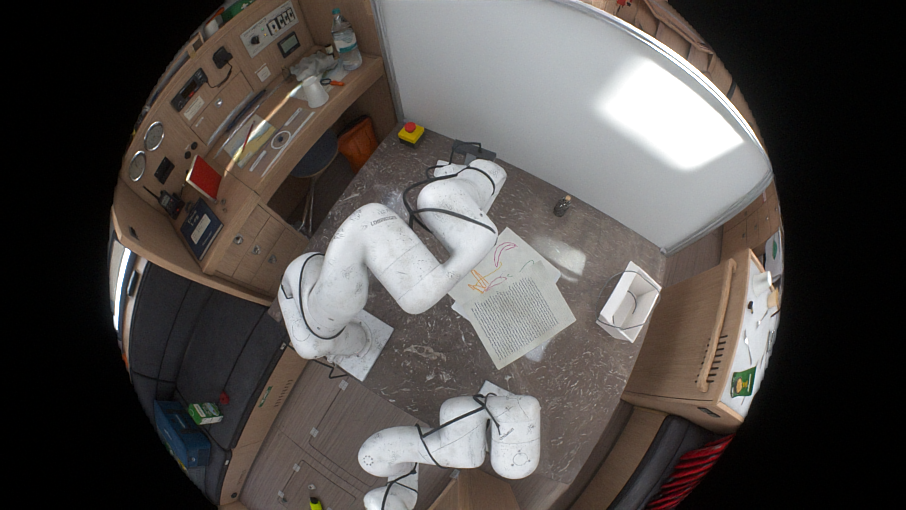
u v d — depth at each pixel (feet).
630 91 1.650
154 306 2.858
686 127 1.549
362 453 1.760
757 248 3.652
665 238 2.760
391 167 3.350
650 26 3.695
